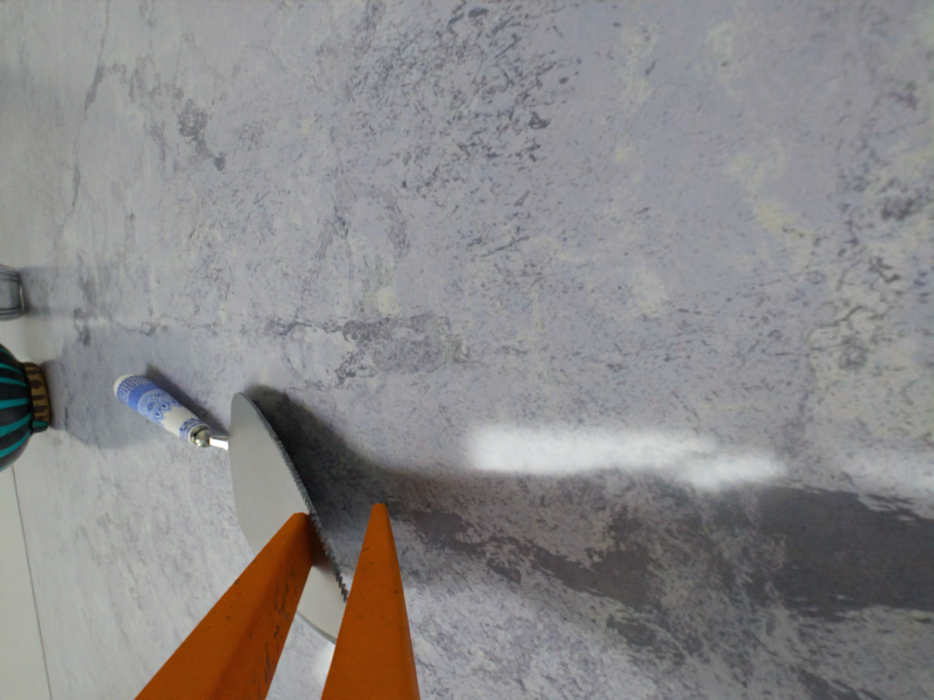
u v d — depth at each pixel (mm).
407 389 136
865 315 70
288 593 120
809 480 77
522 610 118
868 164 68
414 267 129
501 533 120
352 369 152
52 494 549
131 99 247
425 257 125
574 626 109
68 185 347
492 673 127
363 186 138
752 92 75
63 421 459
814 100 71
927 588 69
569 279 100
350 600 103
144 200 252
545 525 111
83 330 368
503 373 113
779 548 80
